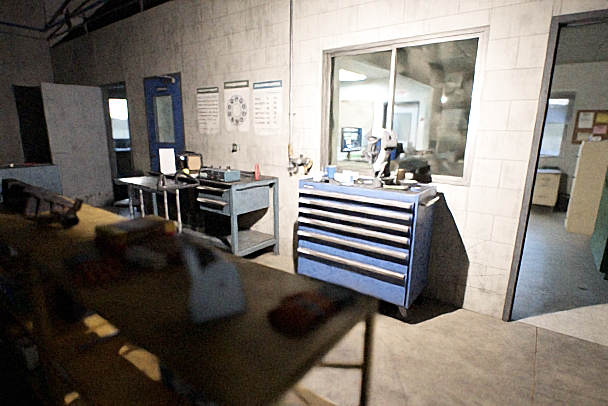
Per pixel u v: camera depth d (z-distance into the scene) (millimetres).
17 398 1695
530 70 2137
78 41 5826
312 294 893
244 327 781
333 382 1865
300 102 3249
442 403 1725
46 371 1345
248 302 895
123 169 7655
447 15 2362
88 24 7126
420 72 5999
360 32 2764
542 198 6036
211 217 4426
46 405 1519
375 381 1876
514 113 2232
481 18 2243
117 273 1058
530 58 2125
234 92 3750
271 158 3604
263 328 779
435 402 1731
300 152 3358
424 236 2444
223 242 3506
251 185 3260
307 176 3361
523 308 2679
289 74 3266
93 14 7173
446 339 2268
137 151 5267
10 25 6019
